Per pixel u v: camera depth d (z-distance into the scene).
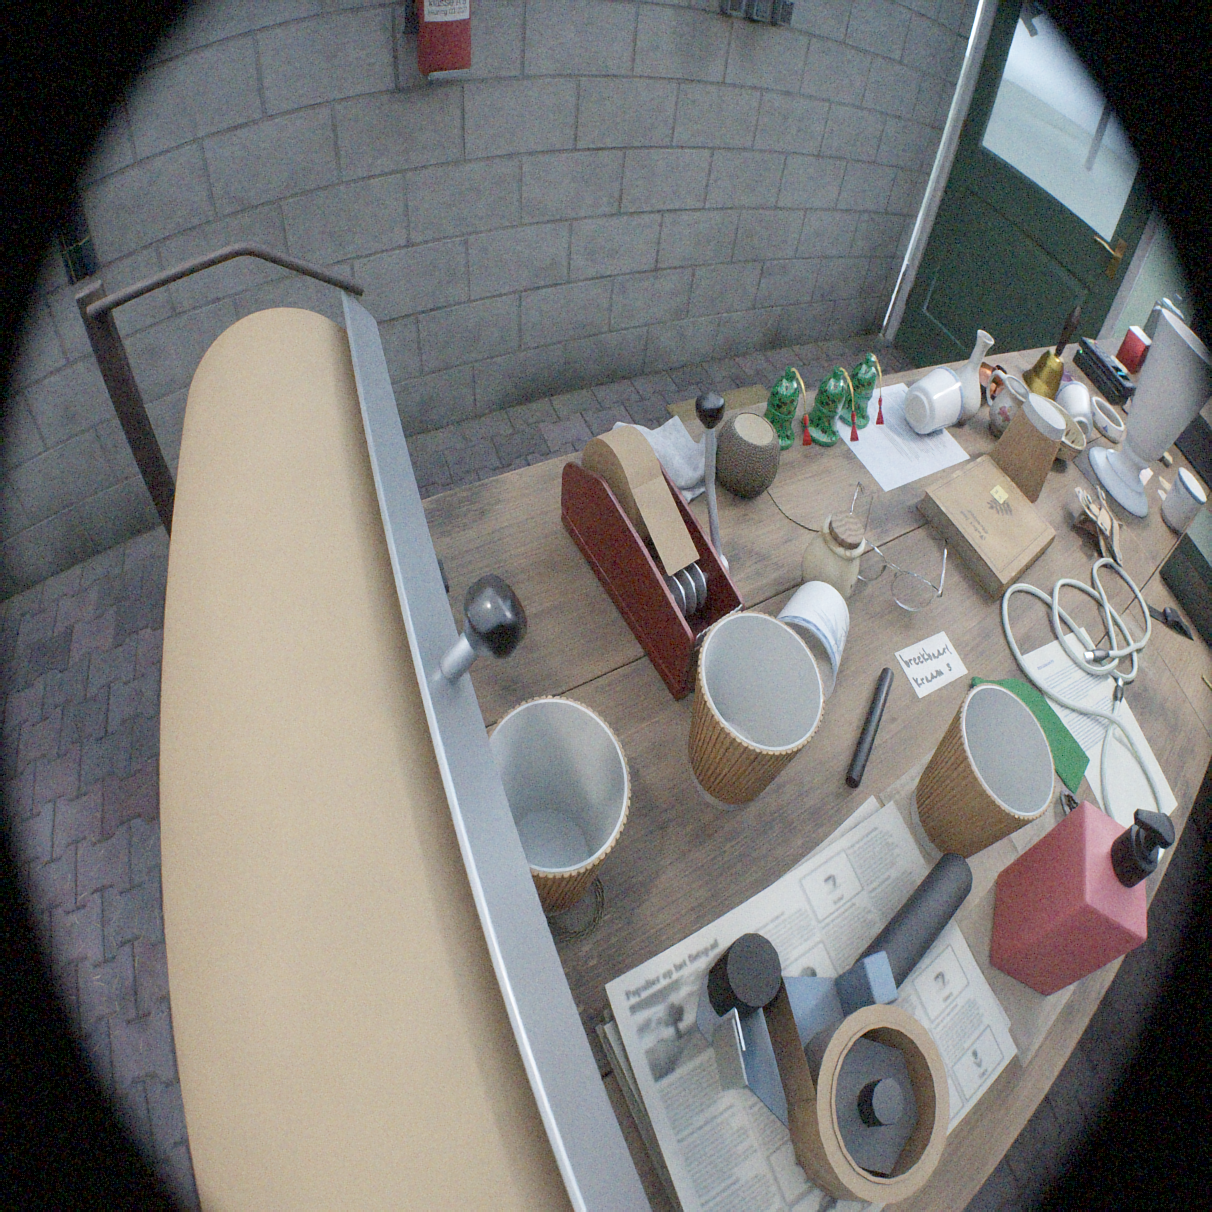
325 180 1.436
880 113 2.139
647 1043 0.345
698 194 2.056
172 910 0.157
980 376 0.988
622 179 1.889
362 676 0.204
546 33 1.466
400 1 1.234
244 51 1.107
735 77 1.802
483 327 2.001
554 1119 0.137
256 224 1.402
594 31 1.519
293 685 0.188
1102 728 0.566
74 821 1.184
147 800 1.266
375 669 0.210
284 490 0.238
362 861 0.164
